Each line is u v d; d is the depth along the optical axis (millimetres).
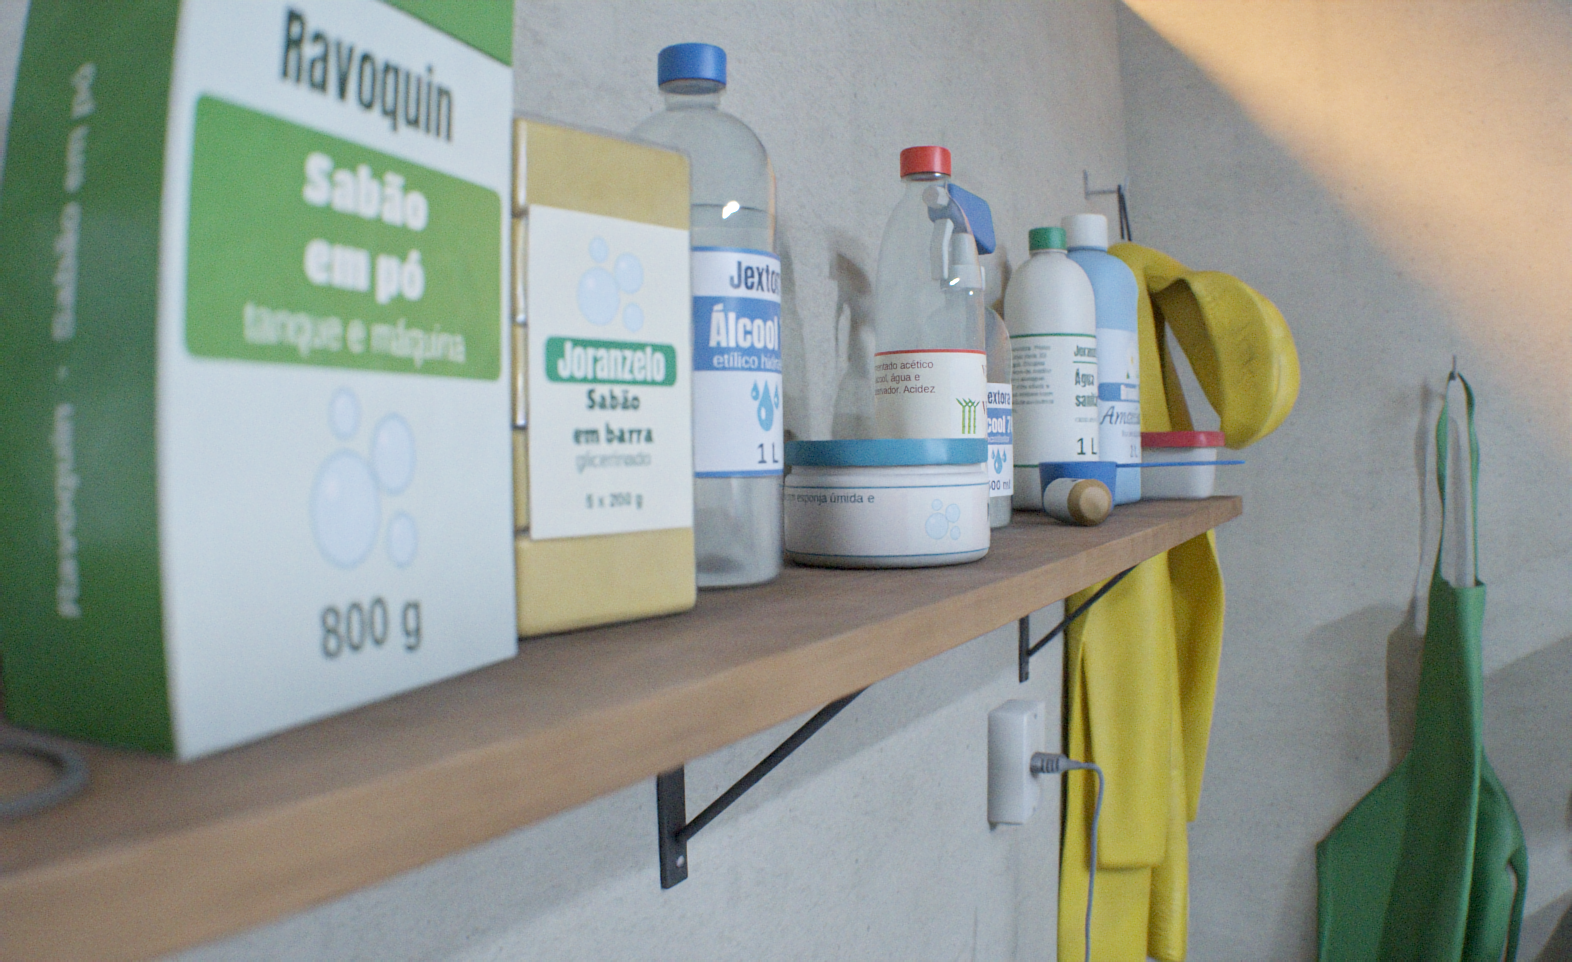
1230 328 1533
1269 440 1828
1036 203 1449
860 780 991
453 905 569
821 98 936
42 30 247
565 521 422
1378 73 1728
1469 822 1551
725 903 799
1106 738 1554
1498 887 1603
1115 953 1552
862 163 1002
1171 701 1588
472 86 354
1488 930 1611
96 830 185
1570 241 1604
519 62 619
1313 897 1799
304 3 274
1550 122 1606
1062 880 1532
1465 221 1680
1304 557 1808
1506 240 1652
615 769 304
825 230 940
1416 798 1699
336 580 293
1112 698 1560
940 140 1164
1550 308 1625
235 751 249
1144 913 1574
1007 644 1332
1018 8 1412
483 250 363
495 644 368
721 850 796
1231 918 1858
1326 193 1776
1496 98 1644
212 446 250
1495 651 1675
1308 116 1782
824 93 940
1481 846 1641
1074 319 1122
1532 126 1620
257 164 262
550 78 642
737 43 821
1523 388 1650
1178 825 1623
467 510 354
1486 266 1669
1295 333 1806
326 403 290
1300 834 1810
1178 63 1869
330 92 287
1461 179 1679
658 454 459
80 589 243
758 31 847
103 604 241
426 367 334
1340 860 1778
